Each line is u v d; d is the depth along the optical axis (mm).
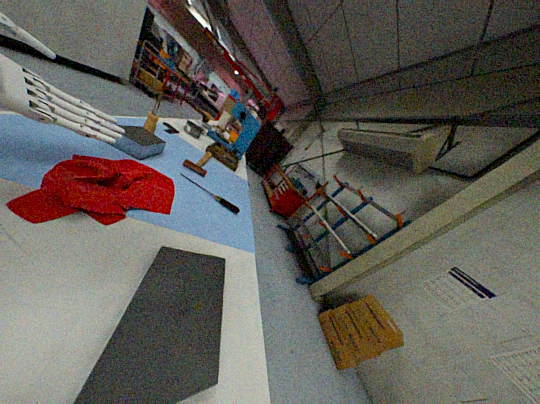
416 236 1285
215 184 544
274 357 915
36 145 197
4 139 174
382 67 2684
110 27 1648
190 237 289
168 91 3616
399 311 1361
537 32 1200
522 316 872
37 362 98
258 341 233
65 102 170
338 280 1662
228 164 801
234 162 945
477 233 1196
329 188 3015
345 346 1245
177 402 124
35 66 1192
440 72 2034
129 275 176
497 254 1064
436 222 1217
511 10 1262
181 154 517
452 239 1303
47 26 1203
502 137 1325
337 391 1046
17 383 88
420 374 1082
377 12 2128
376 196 2121
